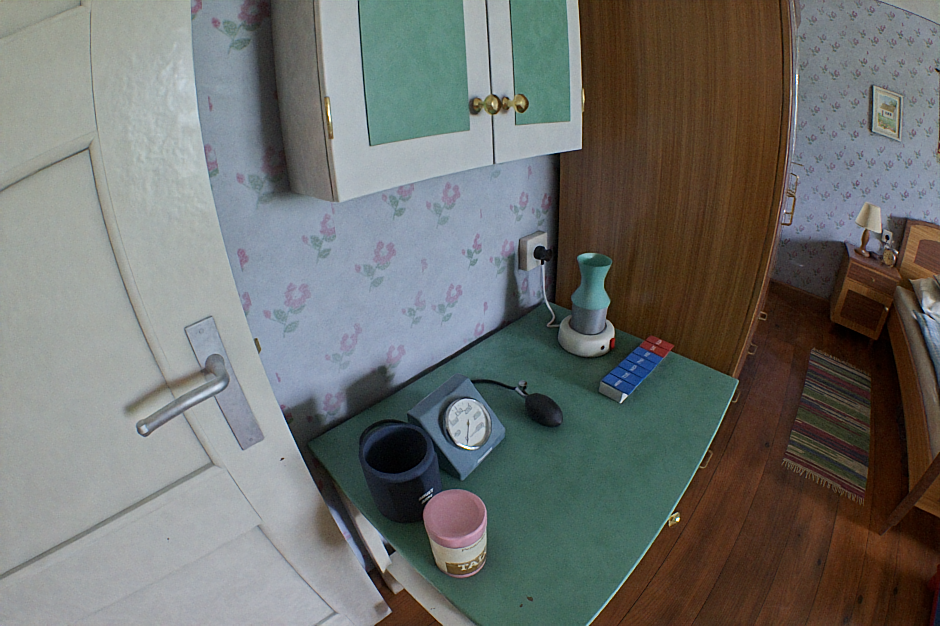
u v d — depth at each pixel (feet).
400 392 2.750
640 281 3.095
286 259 1.975
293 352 2.171
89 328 1.048
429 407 2.121
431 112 1.631
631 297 3.214
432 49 1.509
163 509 1.360
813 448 4.187
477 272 3.051
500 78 1.839
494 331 3.446
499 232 3.080
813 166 6.526
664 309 3.009
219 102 1.447
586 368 2.853
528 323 3.439
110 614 1.116
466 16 1.562
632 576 3.361
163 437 1.376
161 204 1.128
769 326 7.165
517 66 1.875
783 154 1.871
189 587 1.558
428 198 2.502
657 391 2.553
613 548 1.599
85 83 0.747
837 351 6.015
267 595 2.034
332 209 2.071
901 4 2.563
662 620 2.802
